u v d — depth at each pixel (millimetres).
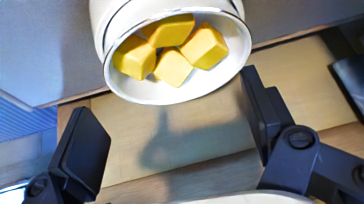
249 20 261
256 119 92
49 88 288
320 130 290
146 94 224
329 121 293
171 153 308
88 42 238
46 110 951
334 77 316
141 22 138
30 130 1050
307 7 263
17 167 1150
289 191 70
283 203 62
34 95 293
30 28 209
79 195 111
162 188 284
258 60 345
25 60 240
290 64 334
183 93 235
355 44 328
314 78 320
